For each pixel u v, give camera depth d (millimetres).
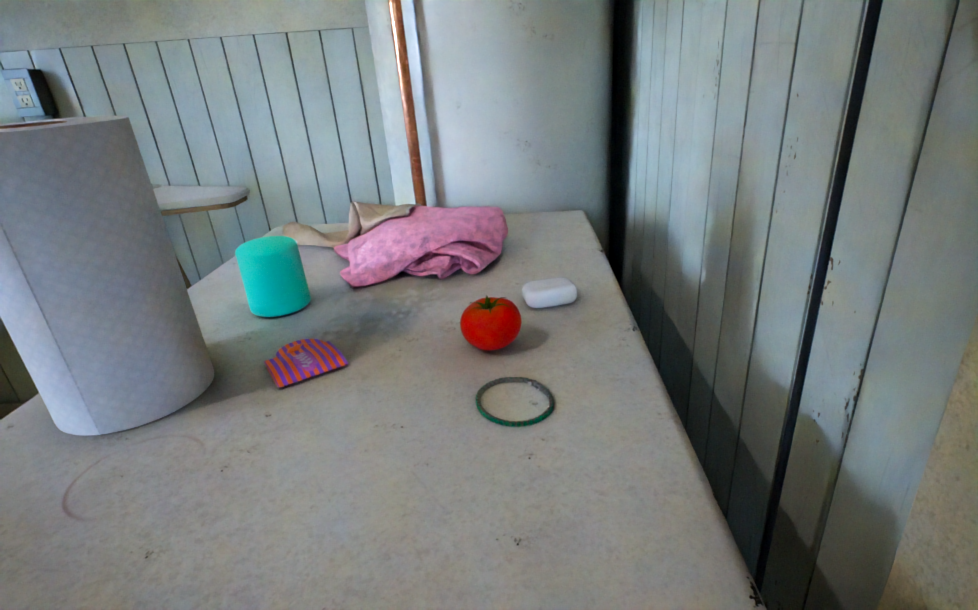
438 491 355
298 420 438
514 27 910
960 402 262
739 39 543
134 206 410
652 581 286
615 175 1306
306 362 507
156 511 354
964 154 274
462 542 316
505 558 304
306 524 336
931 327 303
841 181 298
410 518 336
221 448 411
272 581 300
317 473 378
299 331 588
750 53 520
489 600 281
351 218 816
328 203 1564
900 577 312
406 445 400
